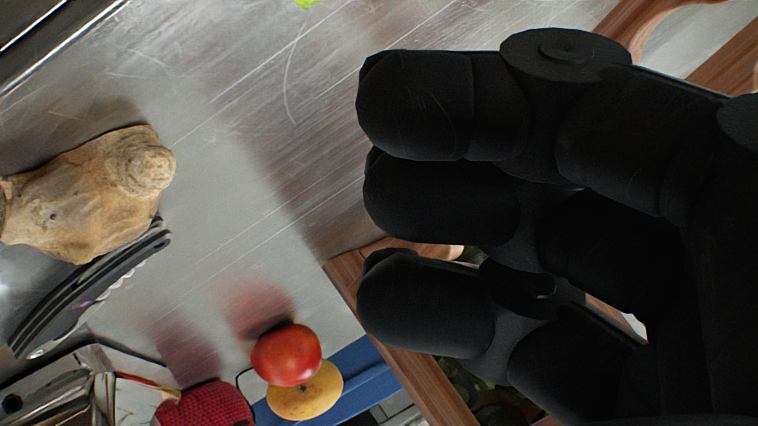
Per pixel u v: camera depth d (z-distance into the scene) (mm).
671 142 109
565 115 116
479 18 442
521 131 118
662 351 119
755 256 90
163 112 366
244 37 347
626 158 111
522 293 143
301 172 505
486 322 142
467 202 132
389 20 395
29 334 491
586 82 114
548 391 139
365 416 3578
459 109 116
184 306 619
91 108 337
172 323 641
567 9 490
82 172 349
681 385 110
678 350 115
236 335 770
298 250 638
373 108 118
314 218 591
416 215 133
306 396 960
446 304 141
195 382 854
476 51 121
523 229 136
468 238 136
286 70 388
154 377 664
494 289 142
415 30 417
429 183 132
